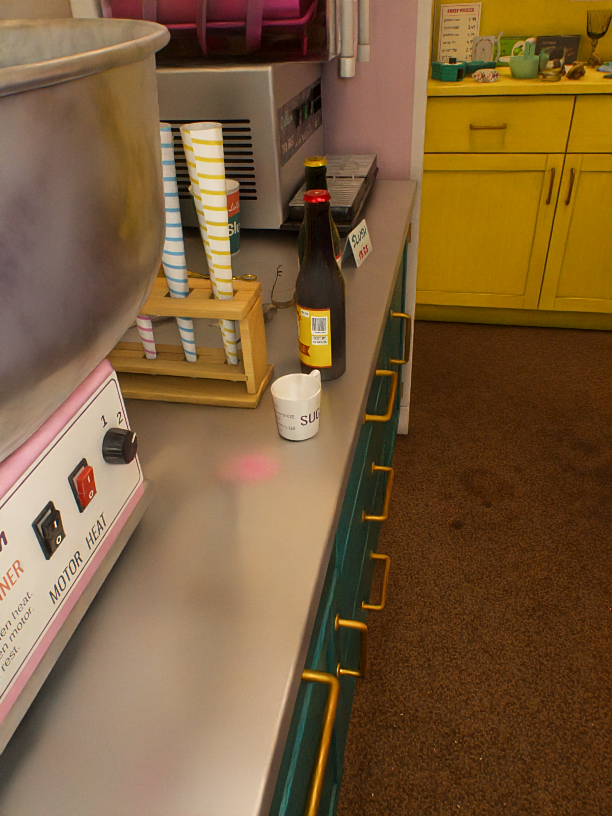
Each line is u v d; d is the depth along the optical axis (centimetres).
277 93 110.3
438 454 191.9
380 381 118.4
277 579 54.7
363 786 115.2
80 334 28.1
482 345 244.9
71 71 22.3
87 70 23.1
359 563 107.7
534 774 115.5
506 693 128.4
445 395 217.9
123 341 92.1
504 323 257.7
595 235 225.2
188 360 78.8
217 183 64.3
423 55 139.3
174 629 51.0
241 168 116.8
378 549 161.8
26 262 23.9
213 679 47.2
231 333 75.1
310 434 70.4
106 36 43.9
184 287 72.9
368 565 126.6
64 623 47.5
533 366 230.6
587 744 119.4
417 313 263.4
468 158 218.7
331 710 54.6
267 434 71.9
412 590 150.7
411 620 143.8
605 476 180.3
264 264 113.9
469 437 198.0
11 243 23.0
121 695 46.5
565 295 240.1
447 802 112.3
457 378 226.4
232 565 56.2
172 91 111.6
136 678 47.6
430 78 221.8
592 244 227.2
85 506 48.5
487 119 210.6
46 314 25.7
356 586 105.9
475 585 151.0
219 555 57.3
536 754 118.3
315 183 131.1
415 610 146.0
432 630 141.4
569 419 203.2
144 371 78.2
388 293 101.5
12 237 23.0
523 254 234.5
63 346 27.2
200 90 110.5
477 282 244.5
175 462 68.5
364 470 102.8
